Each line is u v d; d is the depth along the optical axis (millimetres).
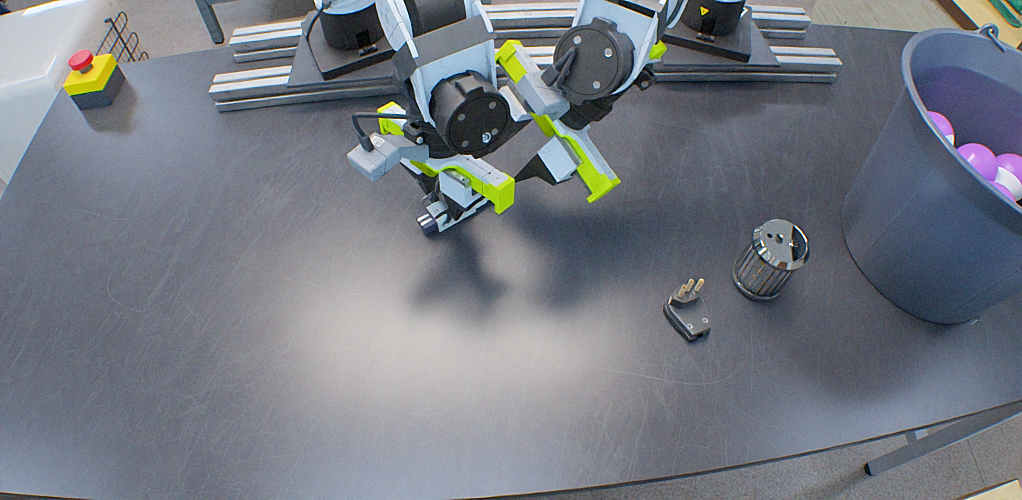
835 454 1161
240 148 704
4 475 448
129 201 652
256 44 785
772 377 535
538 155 557
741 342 558
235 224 633
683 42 756
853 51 860
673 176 683
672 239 630
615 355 550
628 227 638
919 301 549
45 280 582
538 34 834
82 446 474
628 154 703
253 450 486
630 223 641
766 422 509
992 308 579
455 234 629
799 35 861
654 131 727
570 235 631
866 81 814
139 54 1553
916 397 519
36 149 710
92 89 729
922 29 1073
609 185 530
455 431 504
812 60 771
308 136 715
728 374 538
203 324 558
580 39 426
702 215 650
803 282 599
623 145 711
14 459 459
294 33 784
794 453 491
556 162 545
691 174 686
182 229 628
